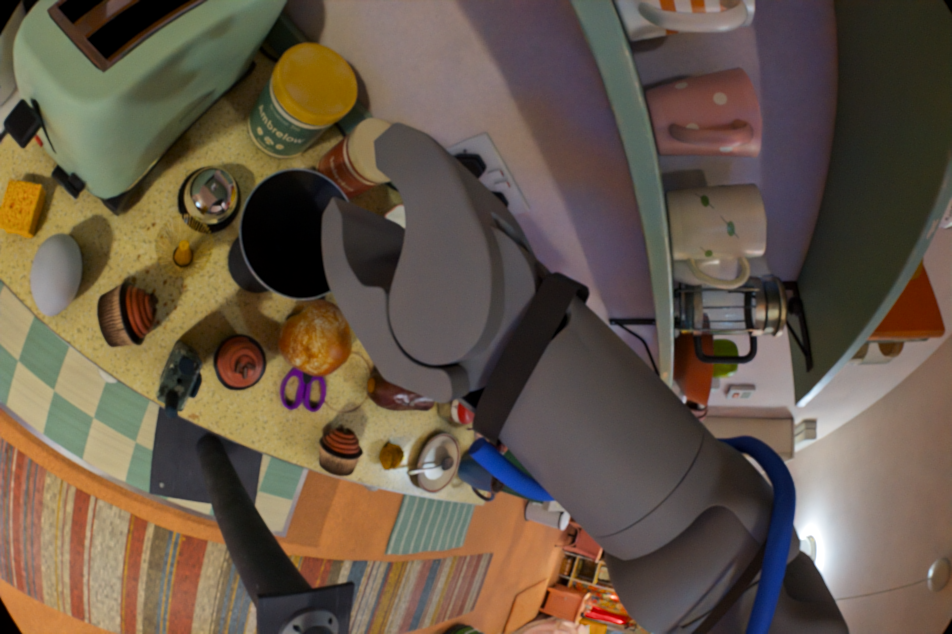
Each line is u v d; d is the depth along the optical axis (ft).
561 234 1.710
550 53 0.886
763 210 0.688
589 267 1.869
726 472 0.260
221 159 0.901
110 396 1.714
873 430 1.566
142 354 0.684
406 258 0.364
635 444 0.279
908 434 0.930
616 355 0.330
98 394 1.585
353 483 4.423
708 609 0.210
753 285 1.094
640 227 1.458
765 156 0.841
